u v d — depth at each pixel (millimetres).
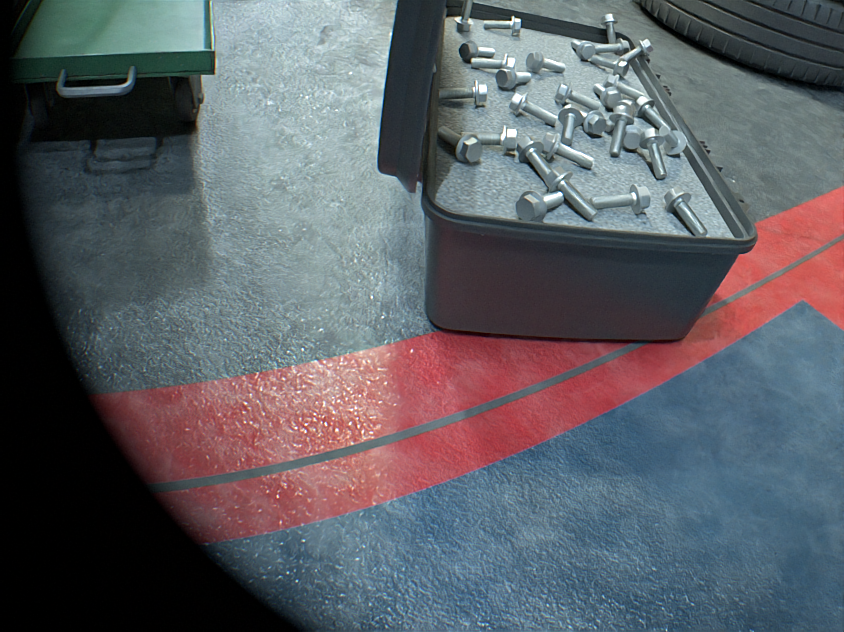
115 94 391
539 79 729
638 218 531
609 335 533
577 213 506
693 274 519
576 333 519
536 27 879
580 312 506
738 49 1468
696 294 536
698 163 643
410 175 384
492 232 425
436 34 349
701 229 527
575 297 494
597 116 633
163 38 516
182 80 533
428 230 441
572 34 902
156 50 452
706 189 617
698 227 528
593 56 825
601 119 635
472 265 445
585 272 481
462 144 505
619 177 585
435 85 576
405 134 377
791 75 1481
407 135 376
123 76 426
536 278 470
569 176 515
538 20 880
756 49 1456
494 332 491
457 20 781
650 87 799
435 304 463
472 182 492
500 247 444
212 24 547
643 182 591
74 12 456
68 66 364
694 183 622
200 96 560
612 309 515
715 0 1458
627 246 469
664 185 599
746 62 1489
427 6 345
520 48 798
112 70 412
